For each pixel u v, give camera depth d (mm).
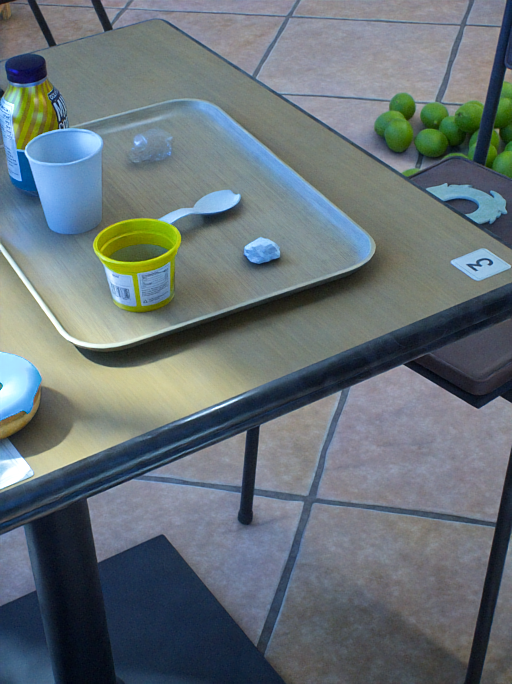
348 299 1205
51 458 1050
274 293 1186
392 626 1854
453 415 2212
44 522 1516
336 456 2145
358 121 3075
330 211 1304
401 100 3015
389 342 1154
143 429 1073
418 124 3048
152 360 1146
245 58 3386
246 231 1300
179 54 1651
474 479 2085
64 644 1627
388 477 2099
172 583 1907
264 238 1259
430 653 1812
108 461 1051
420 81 3226
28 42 3538
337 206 1337
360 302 1200
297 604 1896
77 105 1552
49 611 1602
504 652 1807
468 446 2148
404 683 1774
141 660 1796
